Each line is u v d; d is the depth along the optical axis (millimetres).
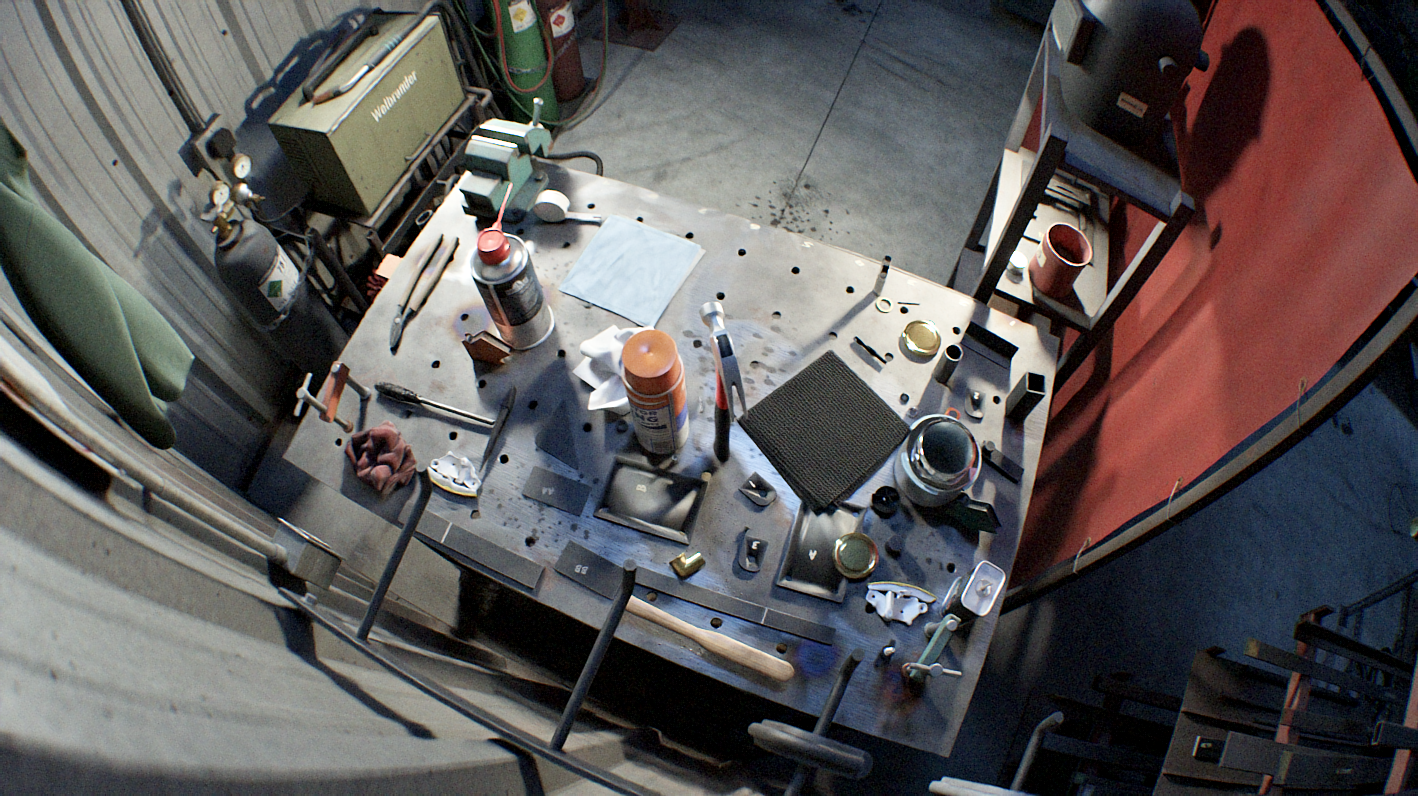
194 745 140
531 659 1849
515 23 2075
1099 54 792
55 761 70
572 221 1319
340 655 565
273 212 1793
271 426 2119
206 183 1500
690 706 1788
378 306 1261
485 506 1095
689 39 2886
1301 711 583
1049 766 1635
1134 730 1219
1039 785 1615
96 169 1074
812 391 1146
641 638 1005
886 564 1036
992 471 1089
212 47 1278
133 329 877
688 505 1080
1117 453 1073
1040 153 921
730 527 1071
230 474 1967
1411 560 1648
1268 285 634
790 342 1196
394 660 503
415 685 468
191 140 1345
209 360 1735
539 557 1059
